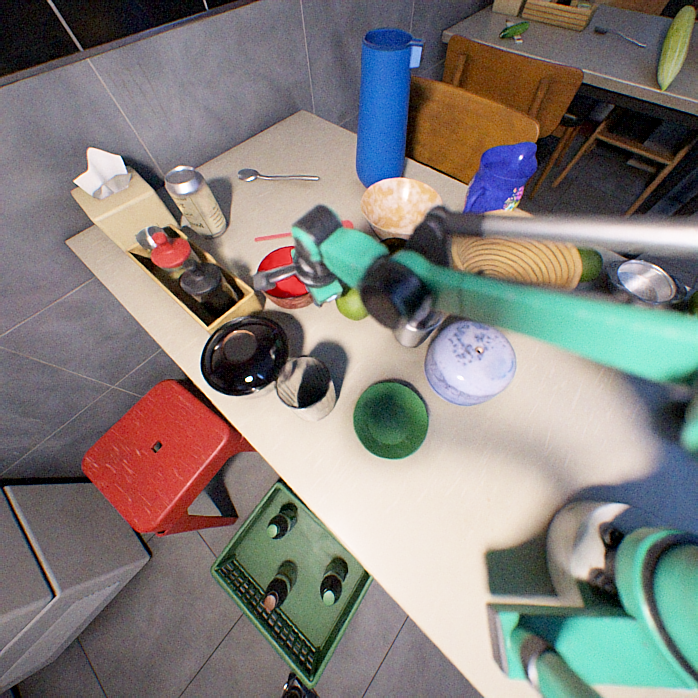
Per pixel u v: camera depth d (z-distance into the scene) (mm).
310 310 475
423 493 347
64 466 882
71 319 654
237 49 598
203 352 364
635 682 210
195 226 520
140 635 823
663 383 409
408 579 308
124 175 486
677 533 243
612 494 344
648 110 892
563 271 416
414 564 314
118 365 821
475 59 876
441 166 853
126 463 632
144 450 645
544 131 911
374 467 361
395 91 441
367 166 546
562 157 1804
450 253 532
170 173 469
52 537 703
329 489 350
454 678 776
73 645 815
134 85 510
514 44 990
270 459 366
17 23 387
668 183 1356
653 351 124
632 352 131
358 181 637
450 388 351
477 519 333
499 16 1122
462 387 337
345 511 339
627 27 1054
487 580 307
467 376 334
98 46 451
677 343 115
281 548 910
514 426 383
